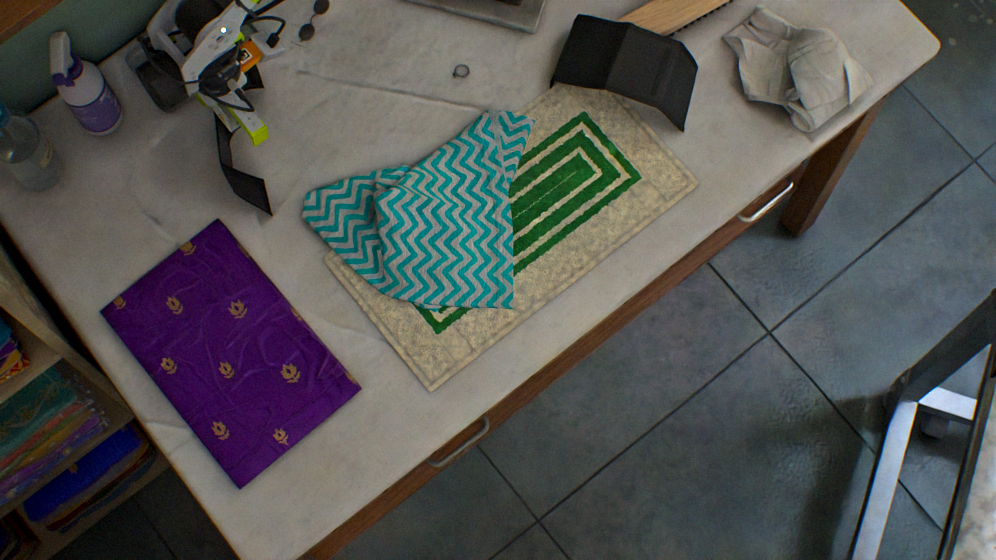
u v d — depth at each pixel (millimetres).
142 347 1787
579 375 2615
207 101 1708
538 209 1841
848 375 2607
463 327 1793
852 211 2709
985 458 1763
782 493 2541
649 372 2615
